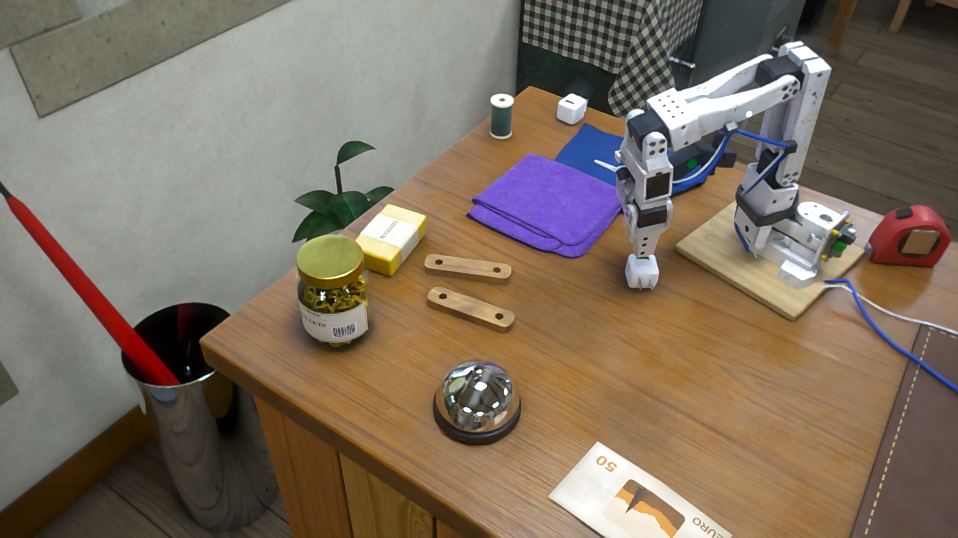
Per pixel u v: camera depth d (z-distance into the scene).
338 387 0.789
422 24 2.030
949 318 0.878
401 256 0.912
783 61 0.763
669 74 2.245
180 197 1.596
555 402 0.781
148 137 1.473
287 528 1.663
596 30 2.283
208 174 1.633
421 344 0.832
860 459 0.742
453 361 0.816
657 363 0.821
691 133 0.749
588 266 0.926
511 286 0.899
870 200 2.524
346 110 1.917
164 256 1.626
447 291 0.875
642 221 0.804
